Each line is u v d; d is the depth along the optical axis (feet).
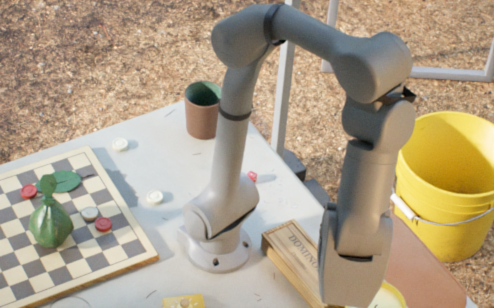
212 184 5.522
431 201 8.564
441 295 6.939
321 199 9.293
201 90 6.506
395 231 7.298
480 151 9.197
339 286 4.598
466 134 9.179
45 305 5.614
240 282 5.790
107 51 10.734
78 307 5.617
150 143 6.475
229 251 5.819
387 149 4.392
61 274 5.712
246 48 4.708
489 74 10.650
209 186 5.563
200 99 6.548
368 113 4.377
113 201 6.088
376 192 4.456
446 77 10.688
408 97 4.396
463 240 8.889
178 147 6.465
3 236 5.868
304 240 5.873
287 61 8.332
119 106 10.200
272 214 6.139
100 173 6.231
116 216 6.012
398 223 7.358
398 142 4.408
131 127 6.560
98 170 6.247
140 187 6.224
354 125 4.430
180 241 5.941
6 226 5.918
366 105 4.373
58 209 5.783
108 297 5.672
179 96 10.343
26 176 6.182
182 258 5.881
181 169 6.341
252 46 4.691
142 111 10.170
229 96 5.040
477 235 8.917
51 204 5.736
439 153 9.341
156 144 6.472
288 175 6.357
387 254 4.556
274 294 5.747
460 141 9.239
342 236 4.505
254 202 5.718
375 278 4.583
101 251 5.835
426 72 10.650
